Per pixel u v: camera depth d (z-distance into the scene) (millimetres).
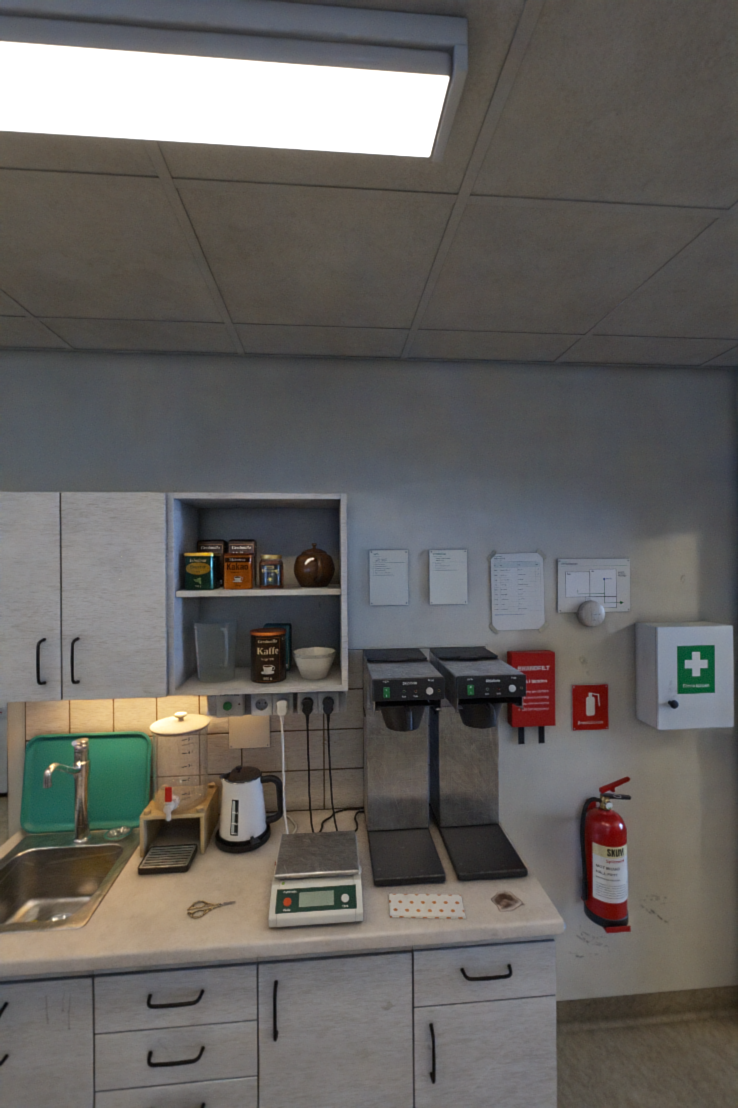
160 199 1021
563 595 1910
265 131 772
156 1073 1219
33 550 1432
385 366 1857
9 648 1425
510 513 1898
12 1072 1190
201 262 1234
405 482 1863
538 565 1904
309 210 1057
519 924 1258
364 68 676
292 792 1823
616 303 1458
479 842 1564
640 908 1941
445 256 1217
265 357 1819
